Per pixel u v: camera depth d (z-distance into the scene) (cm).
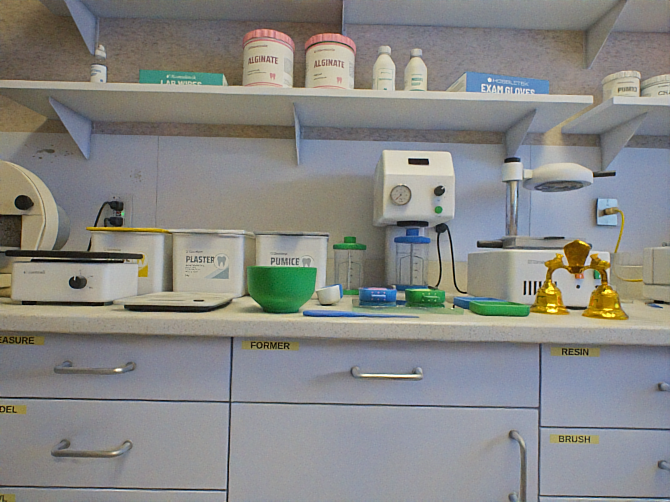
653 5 116.4
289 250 98.9
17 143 126.3
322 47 111.0
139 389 67.5
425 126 125.2
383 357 68.0
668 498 68.3
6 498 66.8
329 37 110.6
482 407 68.4
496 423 67.9
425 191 98.8
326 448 67.5
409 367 68.0
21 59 127.7
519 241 92.8
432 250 126.8
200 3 120.2
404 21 126.8
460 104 107.5
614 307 74.2
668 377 68.3
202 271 98.8
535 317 74.2
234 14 125.2
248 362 67.7
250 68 110.5
